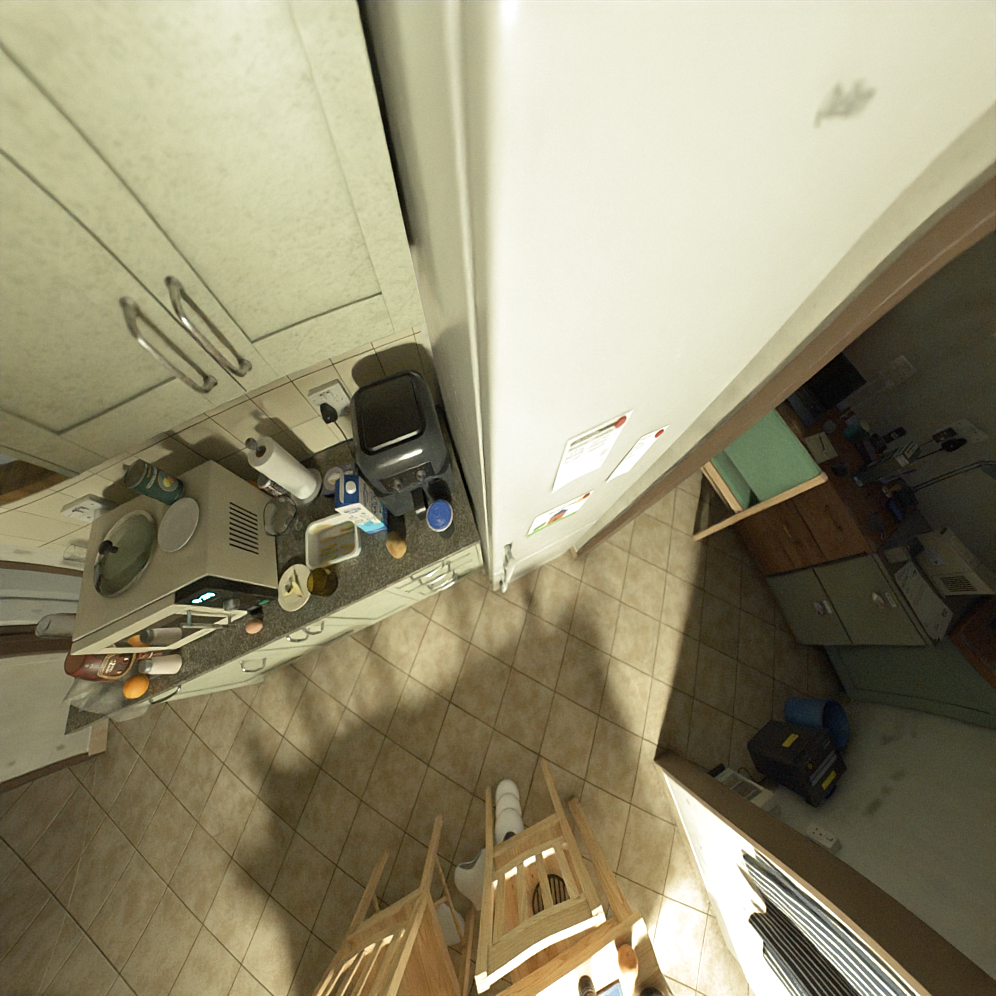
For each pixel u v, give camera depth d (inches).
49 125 7.40
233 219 11.36
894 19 4.54
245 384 17.34
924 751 39.63
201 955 42.41
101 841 47.34
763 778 54.68
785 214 7.67
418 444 27.69
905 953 18.24
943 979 17.28
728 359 15.56
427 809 53.50
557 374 9.74
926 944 18.26
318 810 52.52
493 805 54.02
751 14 3.65
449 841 51.66
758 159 5.82
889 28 4.61
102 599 22.76
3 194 7.91
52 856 46.39
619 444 19.28
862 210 8.99
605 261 6.74
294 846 49.98
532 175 4.62
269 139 10.03
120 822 48.61
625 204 5.70
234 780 53.28
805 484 43.66
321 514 37.77
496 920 27.04
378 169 12.35
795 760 45.32
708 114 4.69
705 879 46.07
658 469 33.74
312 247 13.80
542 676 62.64
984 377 37.37
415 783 55.05
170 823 49.34
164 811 49.99
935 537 40.37
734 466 60.70
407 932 30.19
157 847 47.66
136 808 49.70
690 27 3.57
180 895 45.27
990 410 37.60
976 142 8.94
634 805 53.96
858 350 51.50
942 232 9.68
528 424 11.65
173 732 55.48
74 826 47.98
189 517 25.67
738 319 12.10
